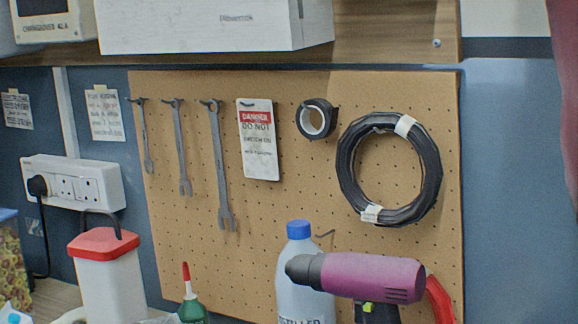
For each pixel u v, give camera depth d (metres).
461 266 0.901
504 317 0.903
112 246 1.046
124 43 0.998
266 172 1.015
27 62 1.297
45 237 1.347
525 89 0.809
